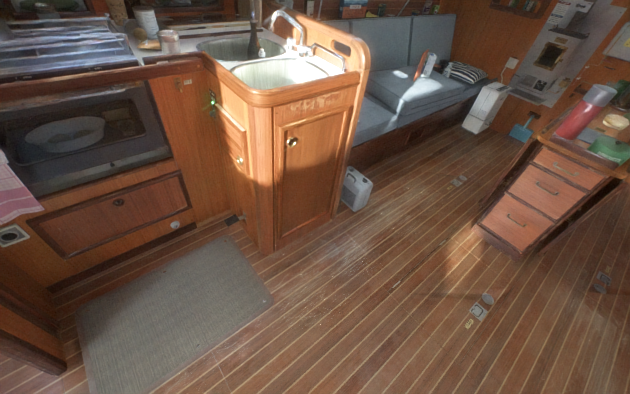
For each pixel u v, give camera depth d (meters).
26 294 1.033
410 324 1.304
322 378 1.108
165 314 1.214
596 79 2.145
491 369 1.201
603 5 1.969
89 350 1.088
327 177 1.363
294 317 1.269
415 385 1.126
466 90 2.430
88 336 1.122
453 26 2.735
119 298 1.242
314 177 1.287
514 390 1.152
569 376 1.215
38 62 0.845
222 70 0.933
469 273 1.547
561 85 2.245
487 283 1.513
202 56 1.026
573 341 1.330
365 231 1.685
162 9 1.390
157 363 1.081
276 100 0.882
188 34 1.259
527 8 2.210
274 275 1.409
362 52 1.035
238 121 1.016
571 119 1.222
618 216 2.056
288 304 1.309
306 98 0.974
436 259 1.592
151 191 1.230
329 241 1.601
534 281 1.556
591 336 1.359
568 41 2.042
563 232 1.373
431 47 2.647
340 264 1.498
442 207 1.916
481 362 1.217
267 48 1.365
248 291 1.330
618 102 1.673
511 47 2.481
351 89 1.100
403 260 1.562
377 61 2.301
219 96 1.070
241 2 1.508
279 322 1.246
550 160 1.303
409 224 1.767
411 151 2.389
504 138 2.737
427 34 2.543
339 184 1.491
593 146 1.205
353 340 1.225
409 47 2.494
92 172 1.166
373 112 1.892
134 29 1.115
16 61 0.834
